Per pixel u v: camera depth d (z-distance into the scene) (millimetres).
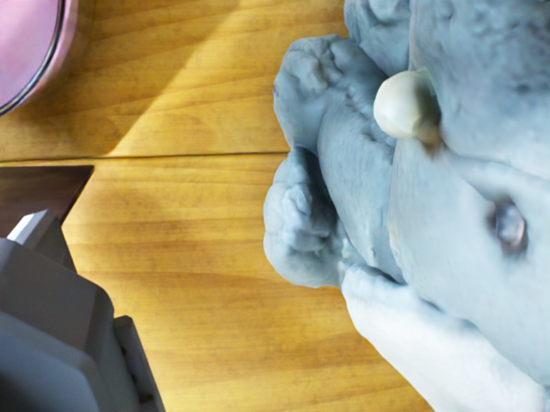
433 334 186
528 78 135
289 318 359
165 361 356
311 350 363
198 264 348
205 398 362
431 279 183
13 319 110
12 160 328
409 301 193
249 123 337
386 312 197
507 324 164
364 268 213
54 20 266
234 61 331
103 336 122
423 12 144
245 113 336
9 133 325
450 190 162
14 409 113
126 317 134
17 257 124
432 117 161
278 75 317
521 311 156
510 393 179
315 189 295
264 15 328
